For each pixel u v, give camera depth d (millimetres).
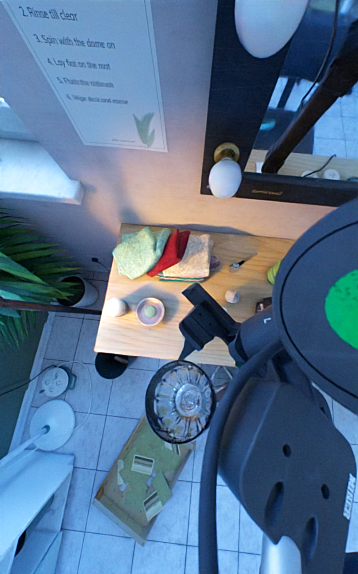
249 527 1082
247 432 67
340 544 58
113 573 1031
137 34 222
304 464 64
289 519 56
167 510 1099
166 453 1153
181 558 1048
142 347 578
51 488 930
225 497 1115
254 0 124
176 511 1098
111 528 1077
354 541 1070
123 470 1131
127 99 290
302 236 55
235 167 284
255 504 55
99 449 1169
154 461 1149
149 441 1164
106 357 1166
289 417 69
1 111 423
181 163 399
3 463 858
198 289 153
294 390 75
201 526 52
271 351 87
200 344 142
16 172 491
